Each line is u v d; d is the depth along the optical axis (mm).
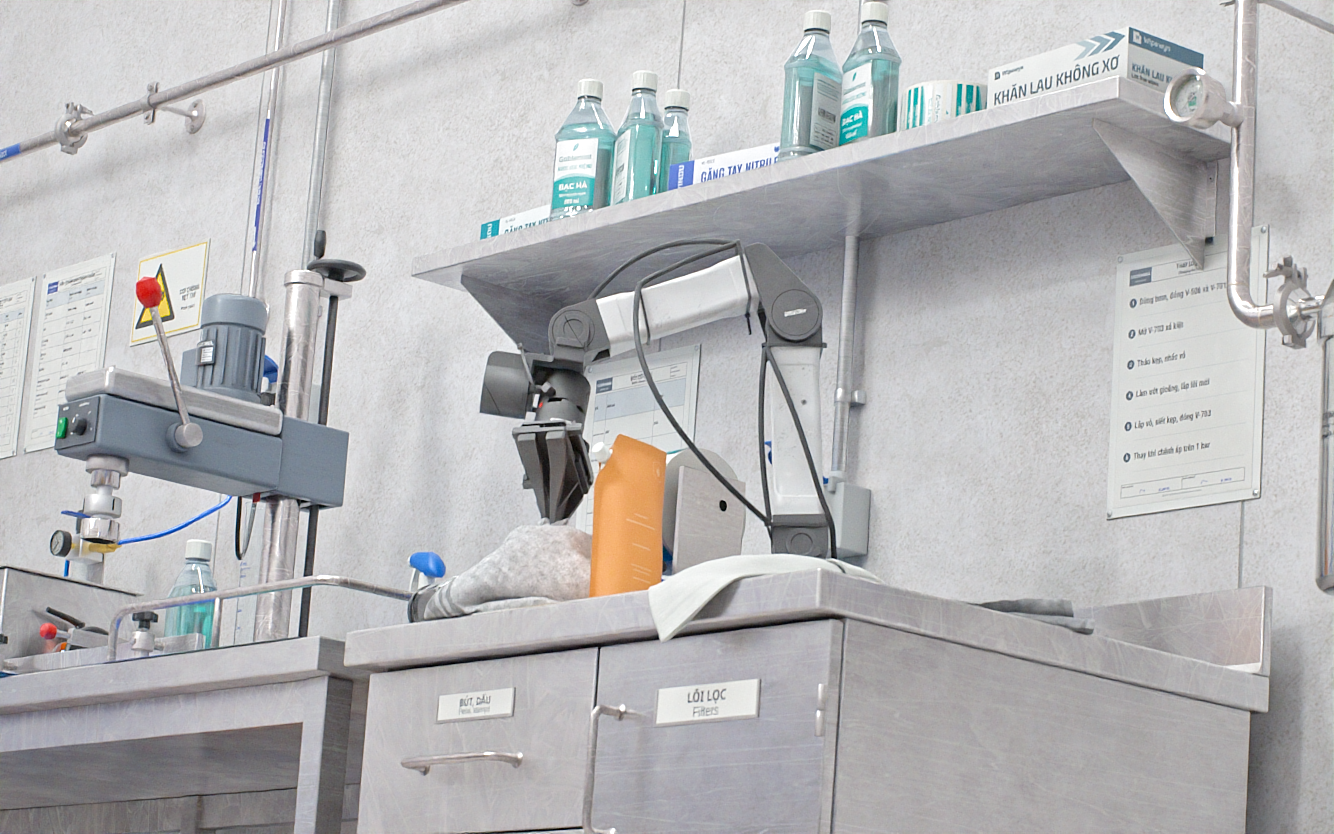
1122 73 4082
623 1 5108
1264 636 3890
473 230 5266
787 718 3483
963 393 4427
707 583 3555
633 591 3822
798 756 3460
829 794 3434
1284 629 3965
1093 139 4143
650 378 3927
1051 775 3646
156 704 4344
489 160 5272
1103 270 4290
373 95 5538
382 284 5414
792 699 3483
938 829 3525
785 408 4058
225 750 4792
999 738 3600
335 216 5547
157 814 5401
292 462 5049
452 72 5390
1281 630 3968
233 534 5581
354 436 5387
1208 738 3820
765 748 3498
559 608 3734
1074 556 4230
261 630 5020
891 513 4480
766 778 3488
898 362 4526
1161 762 3763
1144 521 4157
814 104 4429
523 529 3901
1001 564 4318
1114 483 4201
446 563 5150
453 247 4883
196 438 4883
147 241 5957
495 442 5121
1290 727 3930
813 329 4058
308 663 4053
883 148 4269
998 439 4365
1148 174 4117
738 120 4861
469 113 5335
